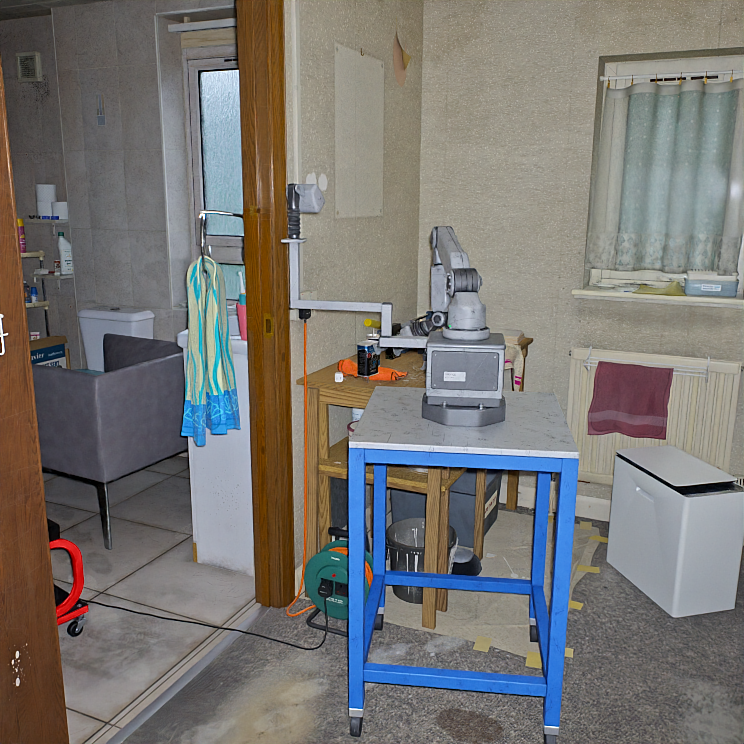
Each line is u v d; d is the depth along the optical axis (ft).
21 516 4.847
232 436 9.077
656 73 10.152
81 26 13.198
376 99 9.603
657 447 9.589
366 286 9.905
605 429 10.093
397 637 8.140
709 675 7.537
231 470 9.191
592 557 9.959
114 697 7.148
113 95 13.218
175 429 10.794
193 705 7.043
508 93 10.434
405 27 10.167
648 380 9.721
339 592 8.144
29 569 4.953
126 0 12.703
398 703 7.091
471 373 6.357
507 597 8.949
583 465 10.883
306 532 8.762
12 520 4.773
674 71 10.059
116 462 9.890
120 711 6.966
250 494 9.146
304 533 8.741
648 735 6.697
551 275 10.704
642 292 10.170
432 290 7.561
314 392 8.396
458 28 10.533
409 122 10.641
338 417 9.549
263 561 8.581
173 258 13.549
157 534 10.532
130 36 12.818
